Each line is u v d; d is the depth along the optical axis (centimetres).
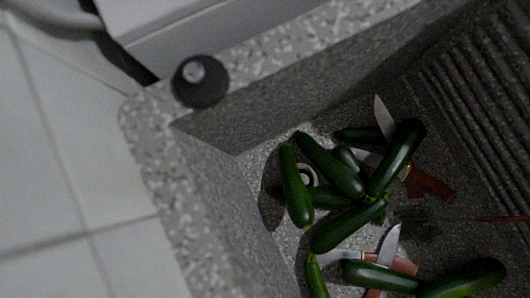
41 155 13.9
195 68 21.4
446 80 44.5
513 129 38.5
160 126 23.4
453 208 52.6
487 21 34.9
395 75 54.8
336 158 49.7
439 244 51.6
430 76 47.5
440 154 54.1
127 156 22.3
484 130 43.4
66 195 14.2
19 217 11.3
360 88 50.1
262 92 27.6
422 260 51.2
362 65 36.1
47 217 12.5
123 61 32.4
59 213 13.3
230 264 22.0
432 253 51.4
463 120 45.9
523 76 33.8
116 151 21.1
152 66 30.4
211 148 36.9
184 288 21.0
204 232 22.1
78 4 27.6
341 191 45.7
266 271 33.1
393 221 52.3
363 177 49.0
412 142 44.5
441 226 52.1
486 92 38.8
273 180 53.5
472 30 37.4
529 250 45.2
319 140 54.6
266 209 52.7
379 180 43.9
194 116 25.0
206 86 23.1
